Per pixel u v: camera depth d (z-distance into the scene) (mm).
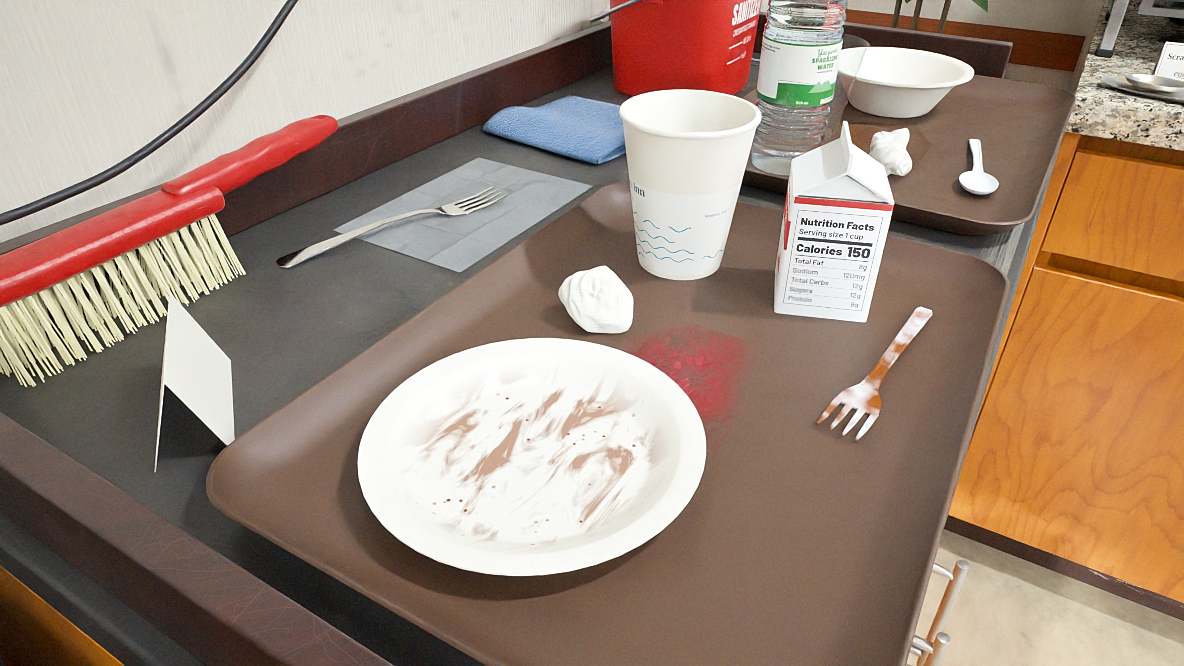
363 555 328
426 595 310
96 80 498
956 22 1668
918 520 337
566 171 694
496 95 805
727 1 787
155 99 534
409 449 375
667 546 334
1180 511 1243
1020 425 1315
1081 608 1429
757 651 292
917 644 694
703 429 375
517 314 488
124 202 514
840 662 287
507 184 667
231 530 345
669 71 836
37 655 445
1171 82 1043
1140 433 1217
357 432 394
